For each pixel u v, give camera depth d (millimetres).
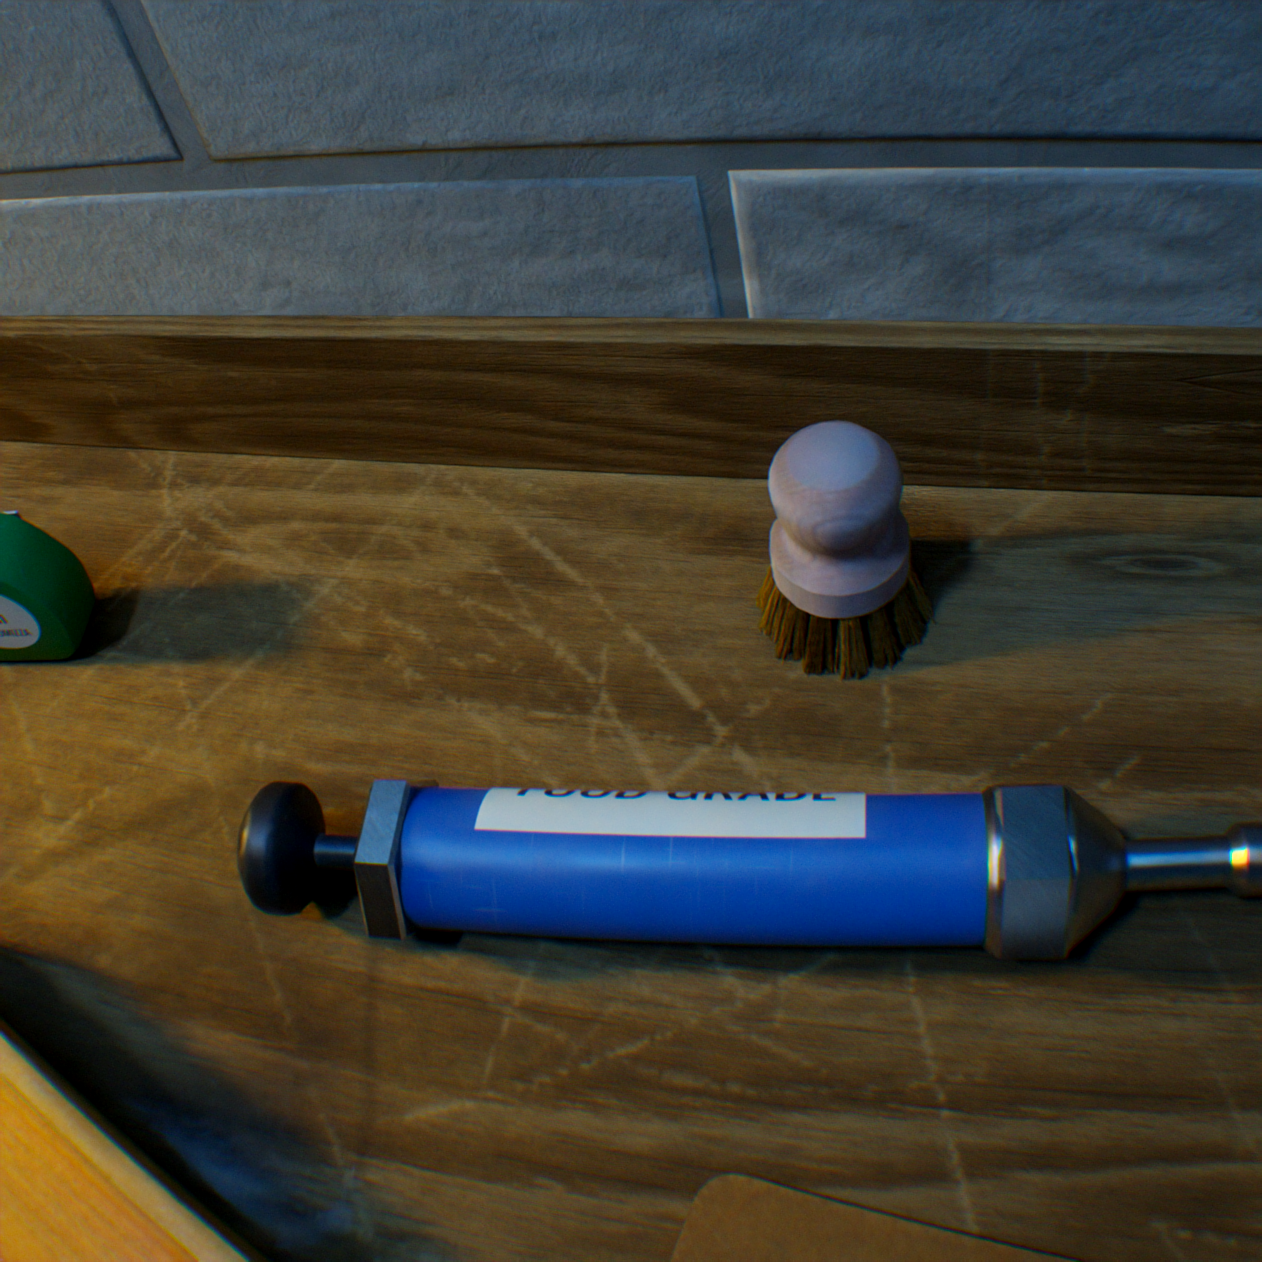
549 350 523
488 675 511
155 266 579
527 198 496
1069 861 351
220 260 565
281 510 601
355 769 494
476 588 543
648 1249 347
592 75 447
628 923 392
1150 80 387
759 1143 363
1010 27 390
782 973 400
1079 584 472
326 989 432
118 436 650
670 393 523
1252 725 413
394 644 532
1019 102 408
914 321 478
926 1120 354
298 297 569
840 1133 359
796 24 411
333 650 537
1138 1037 353
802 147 446
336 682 525
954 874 363
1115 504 492
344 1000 428
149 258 576
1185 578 461
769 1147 361
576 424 551
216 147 517
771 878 378
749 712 471
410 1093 399
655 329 508
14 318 621
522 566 545
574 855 397
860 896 369
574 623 519
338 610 552
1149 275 439
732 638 496
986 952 387
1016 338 459
